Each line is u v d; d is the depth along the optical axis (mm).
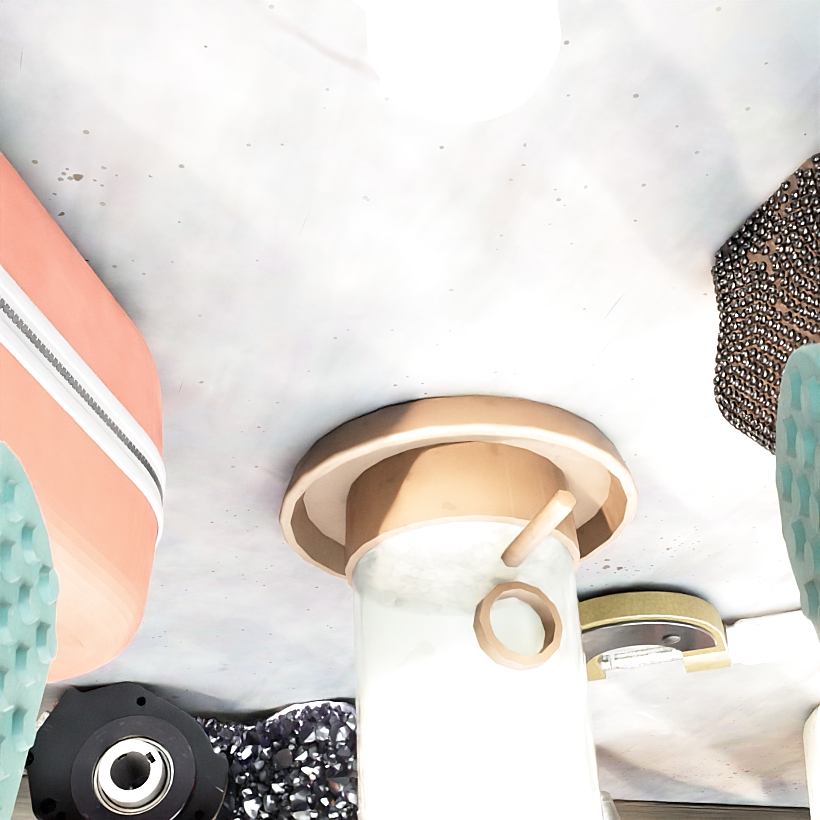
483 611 333
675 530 435
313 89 250
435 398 350
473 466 358
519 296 313
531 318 322
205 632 489
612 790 729
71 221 280
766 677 573
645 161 274
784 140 271
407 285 307
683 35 244
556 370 343
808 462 87
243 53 241
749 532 439
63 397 247
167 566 436
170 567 436
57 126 255
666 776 710
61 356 249
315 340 325
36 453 237
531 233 293
